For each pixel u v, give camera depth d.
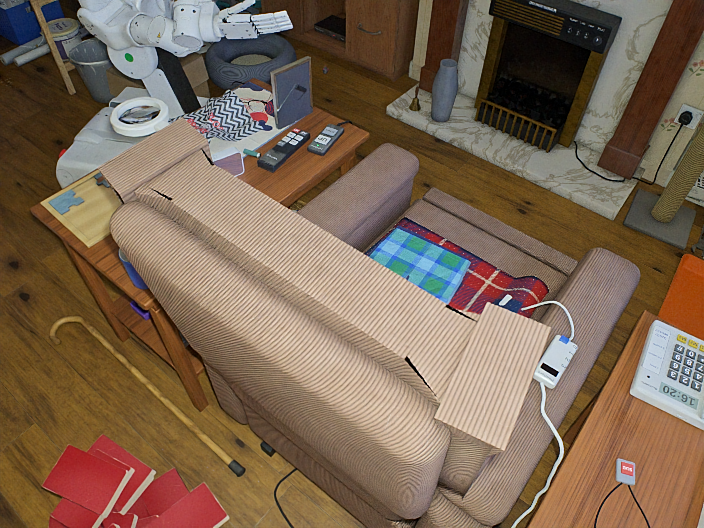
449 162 2.482
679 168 2.055
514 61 2.460
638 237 2.192
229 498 1.497
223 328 0.688
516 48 2.414
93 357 1.781
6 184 2.337
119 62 1.660
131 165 0.775
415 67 2.896
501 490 0.931
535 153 2.460
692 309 1.950
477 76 2.651
